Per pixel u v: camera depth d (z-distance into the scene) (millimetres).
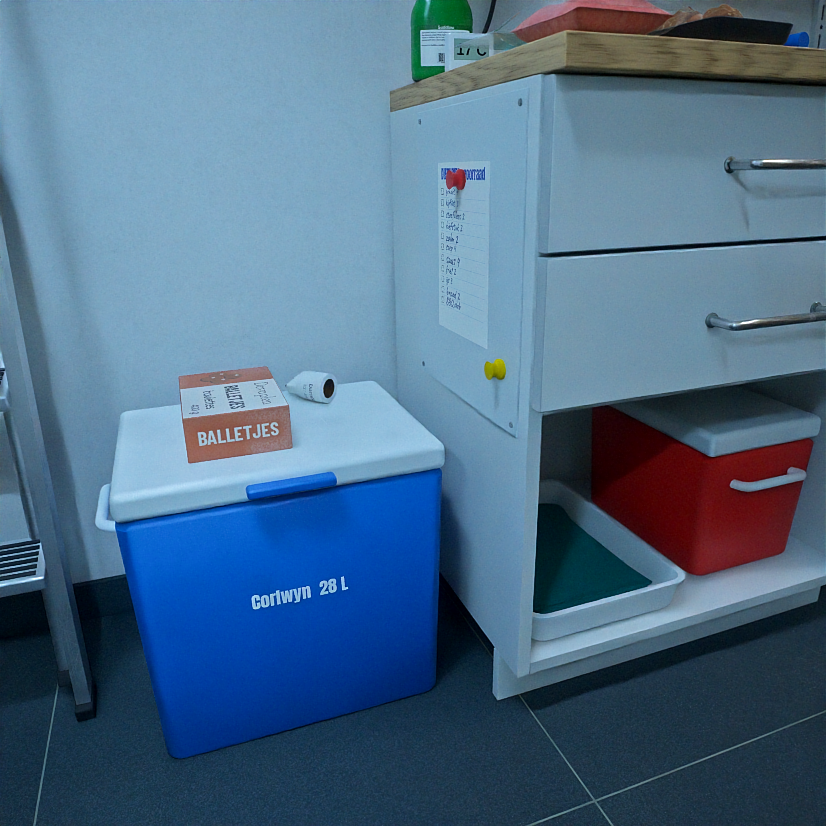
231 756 835
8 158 876
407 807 763
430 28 857
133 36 882
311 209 1031
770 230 740
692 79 651
